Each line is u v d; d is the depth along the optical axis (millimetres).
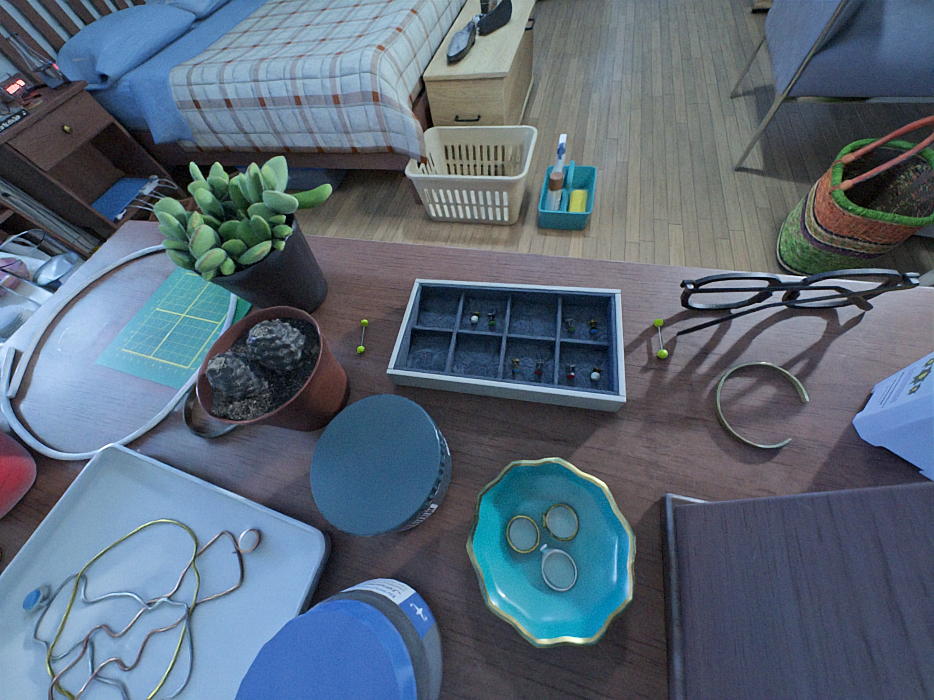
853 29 1099
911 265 1152
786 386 217
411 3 1444
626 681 162
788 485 191
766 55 1901
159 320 330
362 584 175
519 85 1712
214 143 1651
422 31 1441
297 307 290
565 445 219
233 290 252
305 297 288
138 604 207
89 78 1620
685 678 151
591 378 229
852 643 83
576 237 1441
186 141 1685
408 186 1796
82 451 272
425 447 185
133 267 383
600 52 2201
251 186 230
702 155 1576
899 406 172
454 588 190
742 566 125
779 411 210
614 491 202
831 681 87
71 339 339
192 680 184
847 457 193
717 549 141
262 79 1358
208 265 212
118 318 344
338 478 183
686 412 218
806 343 228
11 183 1622
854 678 81
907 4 1068
